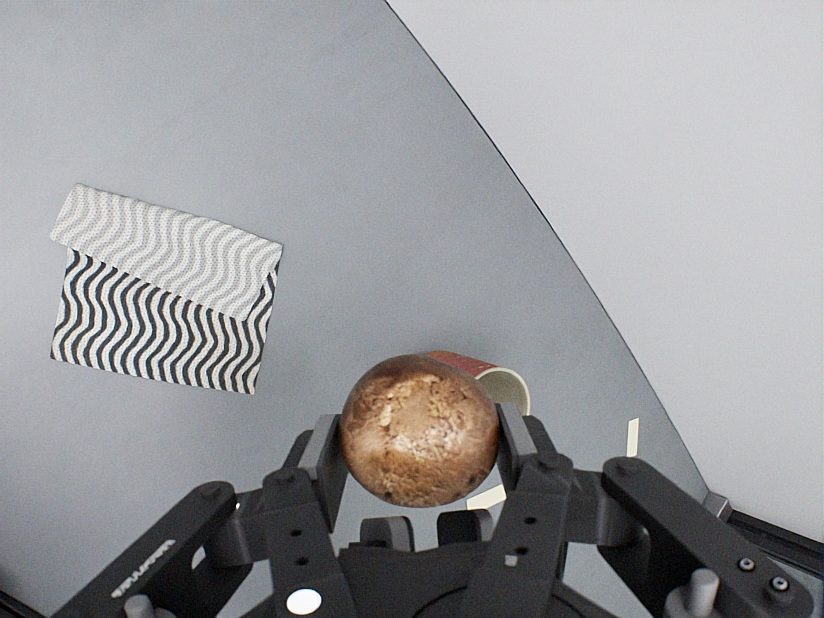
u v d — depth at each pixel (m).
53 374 0.312
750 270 0.350
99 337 0.325
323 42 0.380
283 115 0.372
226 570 0.114
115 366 0.331
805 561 0.555
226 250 0.354
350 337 0.414
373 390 0.145
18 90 0.281
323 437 0.145
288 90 0.372
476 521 0.138
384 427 0.138
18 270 0.296
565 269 0.516
